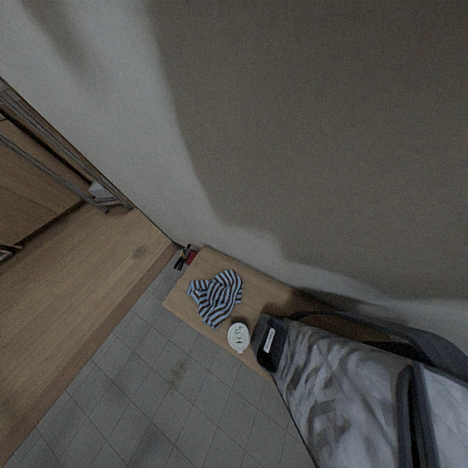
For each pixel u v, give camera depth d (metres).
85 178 1.348
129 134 0.241
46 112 0.322
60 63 0.186
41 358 0.777
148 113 0.185
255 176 0.186
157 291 0.947
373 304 0.331
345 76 0.088
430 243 0.148
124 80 0.162
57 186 1.163
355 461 0.123
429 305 0.234
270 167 0.164
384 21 0.069
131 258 1.080
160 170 0.291
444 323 0.256
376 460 0.111
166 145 0.219
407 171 0.110
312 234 0.228
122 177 0.439
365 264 0.226
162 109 0.170
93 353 0.780
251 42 0.094
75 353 0.784
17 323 0.870
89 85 0.194
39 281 1.005
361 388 0.144
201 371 0.731
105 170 0.462
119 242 1.159
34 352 0.792
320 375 0.200
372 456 0.115
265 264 0.471
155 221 0.772
